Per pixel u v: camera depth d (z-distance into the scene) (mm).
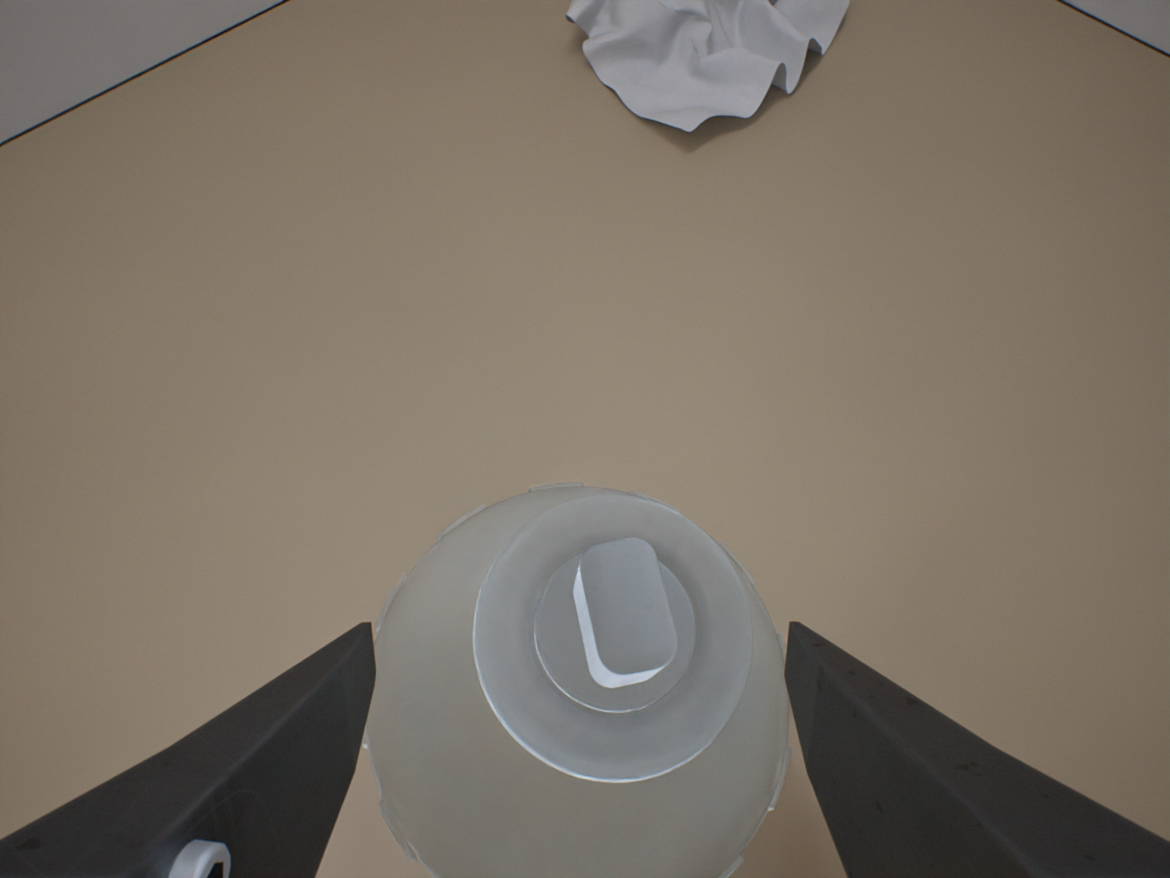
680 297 346
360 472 306
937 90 408
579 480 305
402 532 295
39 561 290
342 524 296
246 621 279
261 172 382
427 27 433
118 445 312
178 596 284
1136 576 286
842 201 372
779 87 402
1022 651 274
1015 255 356
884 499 301
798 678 116
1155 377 326
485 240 361
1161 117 398
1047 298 345
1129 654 273
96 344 335
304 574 287
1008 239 361
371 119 399
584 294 347
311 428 316
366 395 323
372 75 415
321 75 415
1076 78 412
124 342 335
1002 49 423
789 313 342
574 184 378
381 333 337
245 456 310
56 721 264
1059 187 376
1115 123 396
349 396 323
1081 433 314
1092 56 420
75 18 378
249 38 429
